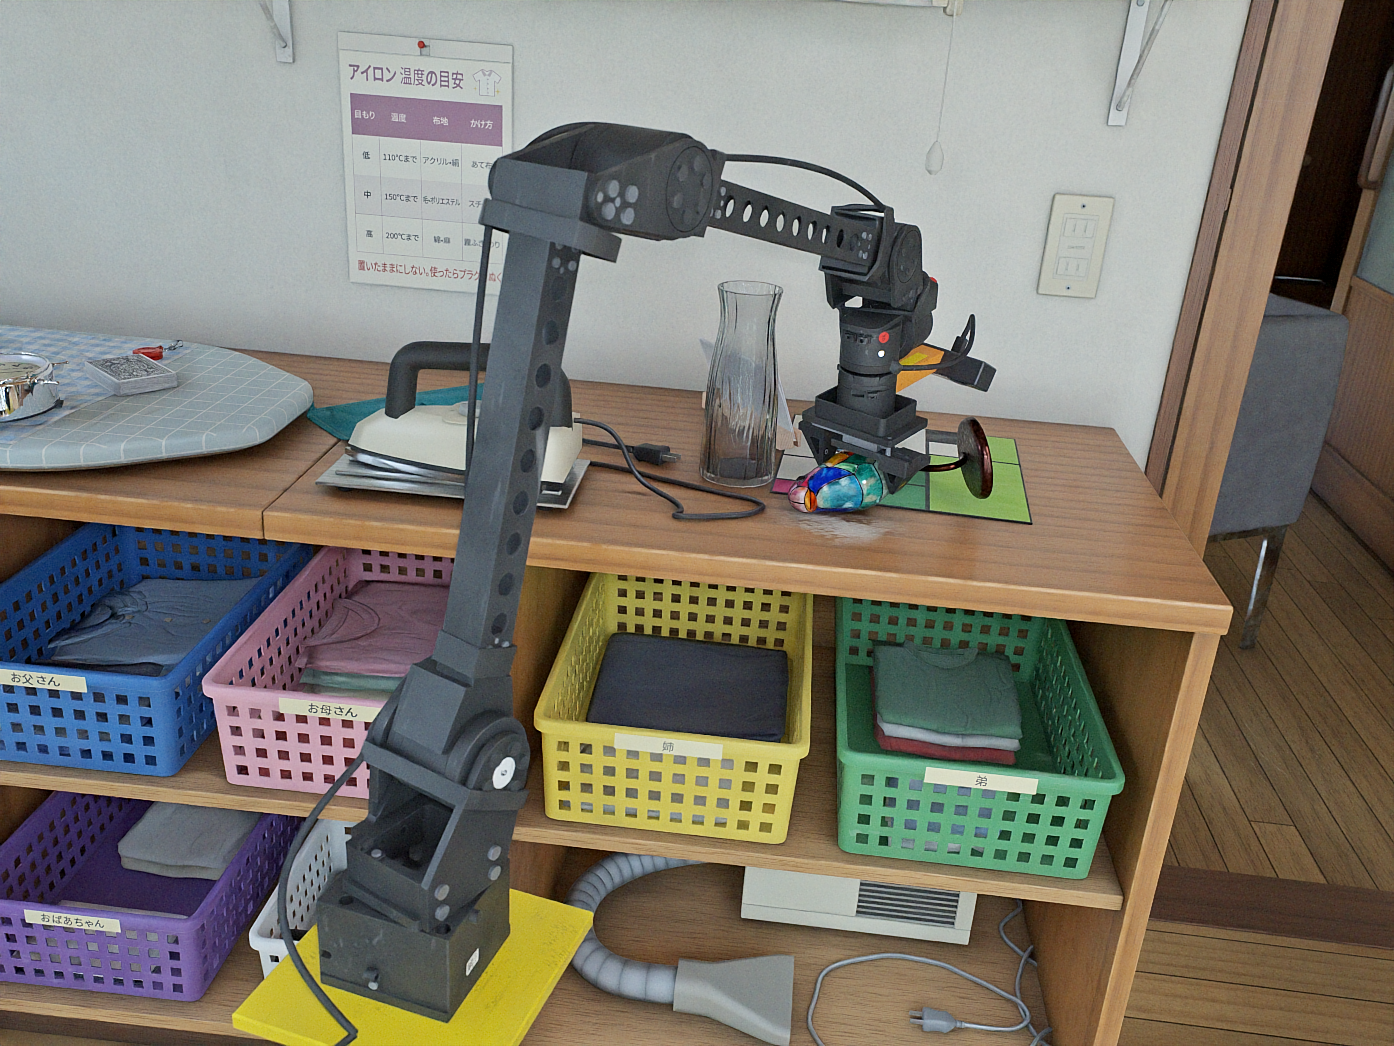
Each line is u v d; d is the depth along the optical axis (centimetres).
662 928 164.6
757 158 89.4
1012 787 124.6
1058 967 151.6
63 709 133.1
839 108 146.8
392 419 124.3
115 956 146.0
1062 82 143.5
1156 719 123.3
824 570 114.3
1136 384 156.0
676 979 149.7
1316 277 653.7
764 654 165.0
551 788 131.4
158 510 118.5
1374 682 257.9
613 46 146.5
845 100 146.4
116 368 138.2
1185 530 177.2
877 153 148.3
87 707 132.7
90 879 166.2
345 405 146.5
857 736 151.6
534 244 74.6
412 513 119.3
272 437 135.6
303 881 168.6
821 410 123.3
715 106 148.0
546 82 148.8
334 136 153.6
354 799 134.5
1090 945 138.9
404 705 80.6
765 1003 148.4
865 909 163.9
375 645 152.4
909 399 123.4
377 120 152.0
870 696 160.5
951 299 154.1
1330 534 331.1
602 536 117.2
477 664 78.9
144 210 159.5
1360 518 329.3
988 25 141.9
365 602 163.0
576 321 159.7
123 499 118.4
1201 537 177.4
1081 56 142.2
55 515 119.7
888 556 117.2
